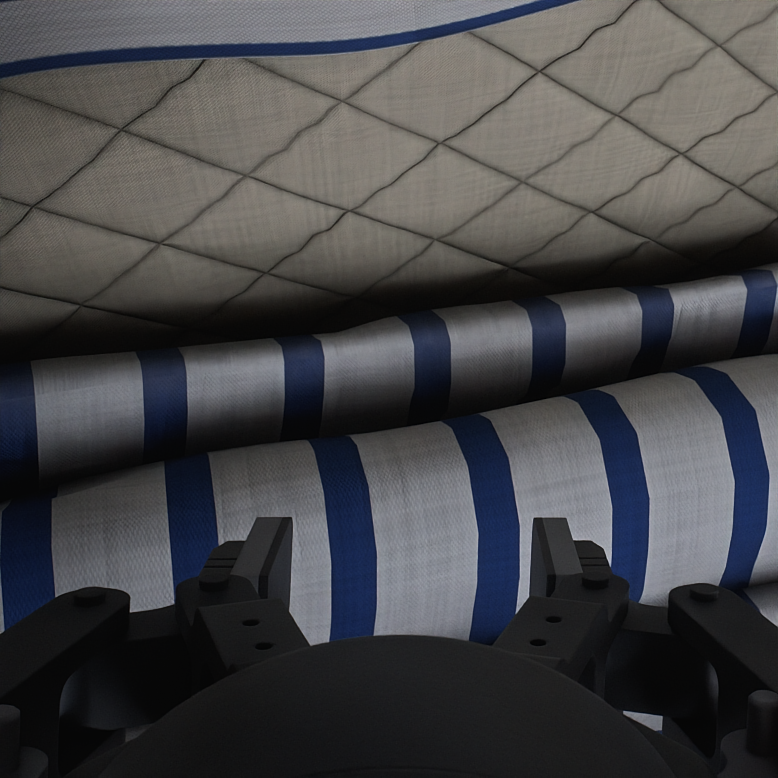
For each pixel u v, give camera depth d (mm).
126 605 204
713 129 507
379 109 427
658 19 433
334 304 533
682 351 560
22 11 329
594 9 415
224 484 437
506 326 518
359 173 453
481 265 545
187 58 363
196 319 509
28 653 185
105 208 423
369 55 399
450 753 111
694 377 517
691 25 444
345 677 125
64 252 437
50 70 350
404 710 118
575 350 531
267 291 506
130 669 203
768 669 192
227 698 126
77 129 388
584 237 553
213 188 435
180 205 437
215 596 209
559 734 122
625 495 468
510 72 433
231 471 442
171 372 460
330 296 527
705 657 205
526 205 512
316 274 505
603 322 535
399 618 442
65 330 484
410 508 442
